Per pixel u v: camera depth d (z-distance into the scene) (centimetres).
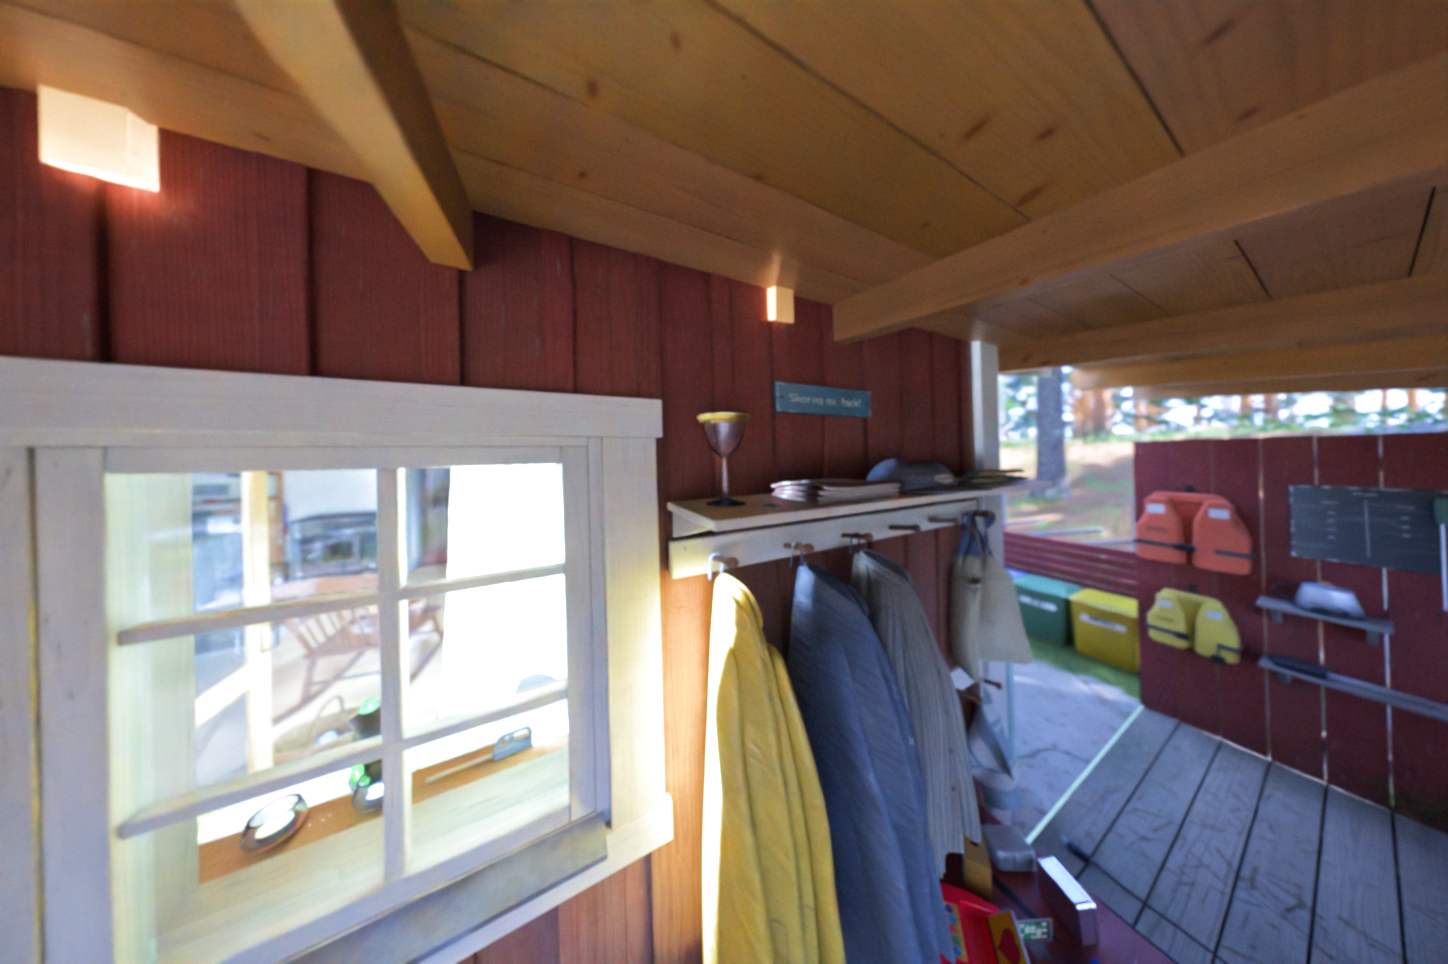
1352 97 27.6
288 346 38.6
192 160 36.3
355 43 18.9
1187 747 155.4
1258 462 148.6
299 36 18.5
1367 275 57.8
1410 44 24.4
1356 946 93.0
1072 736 162.3
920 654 59.5
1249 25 23.6
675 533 58.6
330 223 41.1
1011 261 48.1
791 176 39.0
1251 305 71.0
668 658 59.1
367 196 42.7
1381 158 26.7
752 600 53.0
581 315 54.3
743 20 24.2
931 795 56.9
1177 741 158.7
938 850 56.1
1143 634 178.9
